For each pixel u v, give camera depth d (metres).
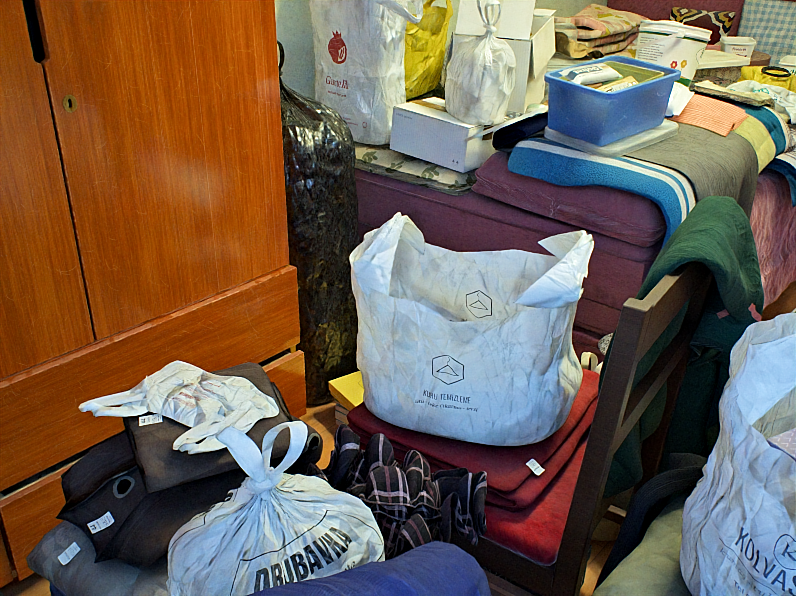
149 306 1.632
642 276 1.796
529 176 1.870
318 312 2.039
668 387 1.369
